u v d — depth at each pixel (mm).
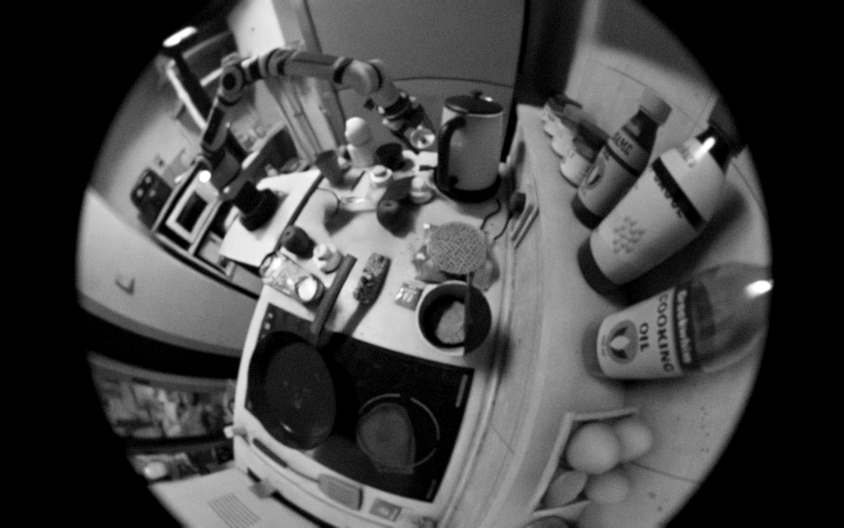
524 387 180
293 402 283
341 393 296
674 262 83
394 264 395
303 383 300
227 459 591
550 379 137
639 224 85
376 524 180
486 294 357
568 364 139
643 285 129
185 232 574
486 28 186
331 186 519
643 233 83
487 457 187
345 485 210
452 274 336
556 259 181
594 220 179
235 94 141
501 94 350
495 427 211
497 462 155
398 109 274
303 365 314
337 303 371
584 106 216
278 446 244
